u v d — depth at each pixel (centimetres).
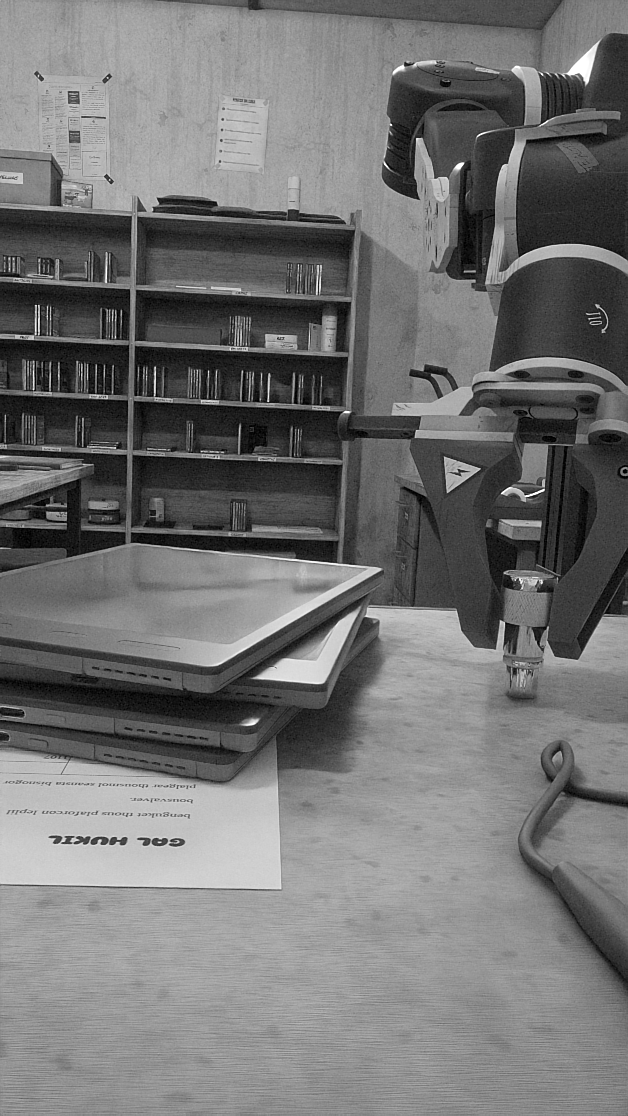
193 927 17.9
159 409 394.5
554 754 27.1
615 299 34.9
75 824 22.0
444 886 20.0
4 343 386.3
